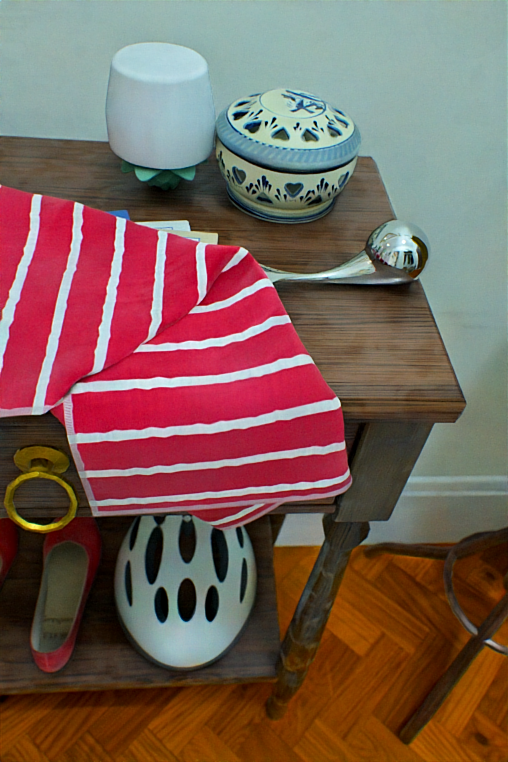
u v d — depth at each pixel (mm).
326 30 550
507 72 588
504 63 582
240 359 400
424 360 427
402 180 663
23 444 421
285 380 390
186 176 498
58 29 533
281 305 416
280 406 389
